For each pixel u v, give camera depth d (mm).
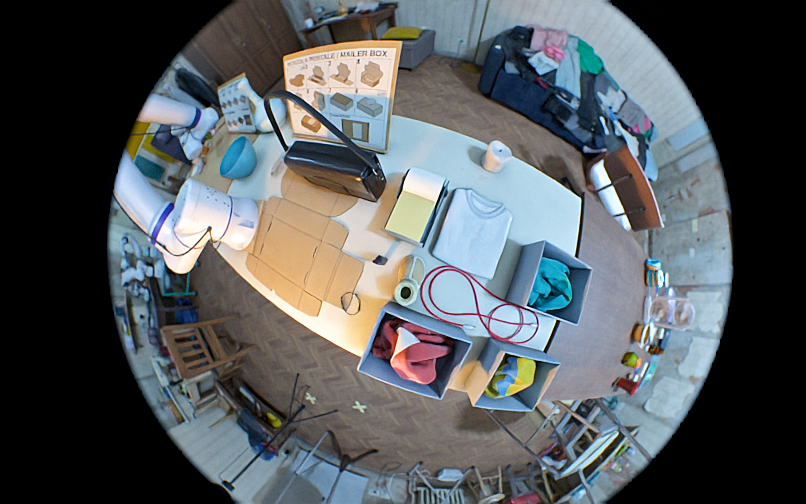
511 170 488
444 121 1337
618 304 437
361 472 892
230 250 463
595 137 982
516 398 374
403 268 424
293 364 1114
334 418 1056
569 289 350
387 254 461
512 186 482
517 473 900
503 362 371
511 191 480
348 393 1095
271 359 1111
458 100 1373
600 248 462
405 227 392
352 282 450
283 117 488
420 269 425
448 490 776
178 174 802
